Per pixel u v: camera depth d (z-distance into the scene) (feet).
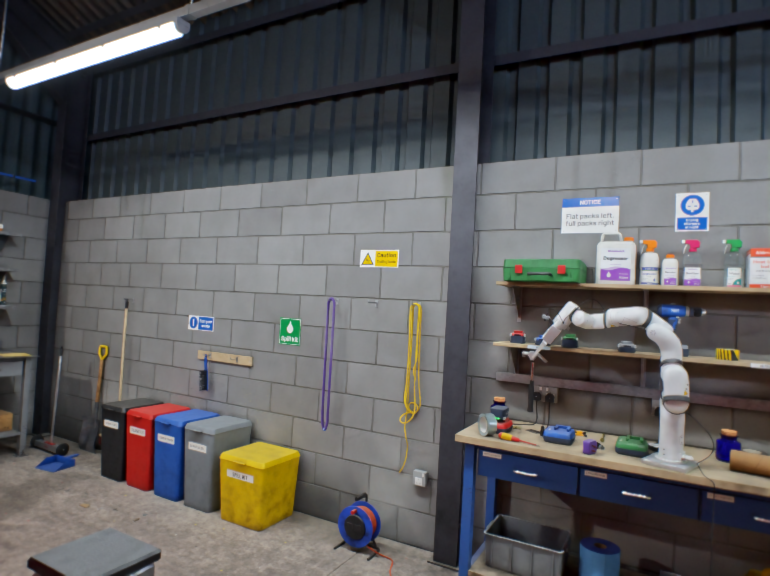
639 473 7.045
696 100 9.195
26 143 17.259
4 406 16.185
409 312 10.921
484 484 9.925
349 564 9.668
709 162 8.430
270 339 12.708
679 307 8.072
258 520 10.803
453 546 9.742
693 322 8.410
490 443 8.072
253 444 12.181
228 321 13.428
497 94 11.014
